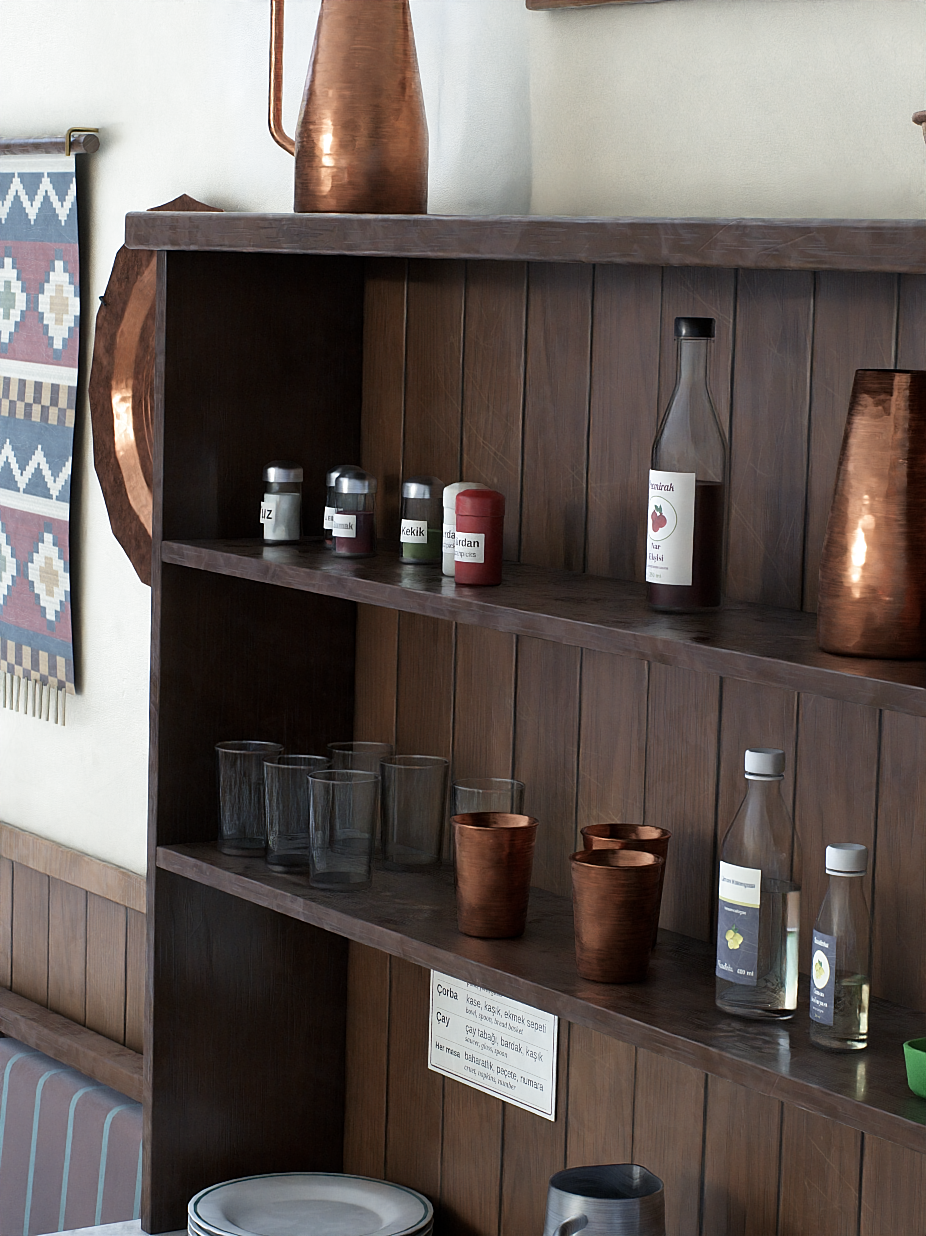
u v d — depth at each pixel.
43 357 3.679
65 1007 3.735
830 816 2.509
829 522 2.262
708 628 2.389
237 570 2.855
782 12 2.558
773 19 2.568
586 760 2.785
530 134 2.862
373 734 3.083
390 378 3.031
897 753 2.439
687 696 2.659
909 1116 2.127
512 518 2.867
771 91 2.574
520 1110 2.894
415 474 3.001
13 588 3.763
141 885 3.531
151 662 3.002
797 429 2.524
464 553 2.645
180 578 2.992
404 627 3.028
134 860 3.572
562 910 2.763
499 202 2.908
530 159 2.864
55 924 3.749
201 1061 3.062
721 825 2.627
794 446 2.528
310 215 2.677
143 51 3.477
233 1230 2.901
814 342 2.503
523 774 2.869
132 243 2.947
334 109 2.785
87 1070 3.547
